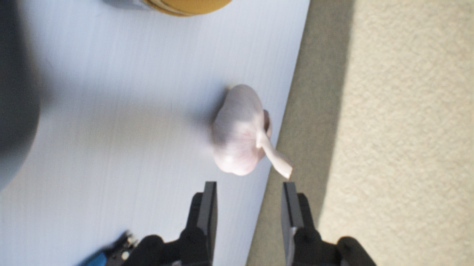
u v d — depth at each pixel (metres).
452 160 0.185
